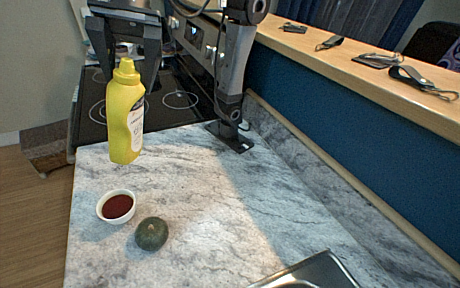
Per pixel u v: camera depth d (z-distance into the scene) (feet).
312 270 1.333
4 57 5.193
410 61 1.356
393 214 1.246
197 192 1.776
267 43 1.781
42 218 4.802
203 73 3.011
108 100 1.029
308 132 1.758
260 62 2.139
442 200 1.037
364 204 1.365
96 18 0.939
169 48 4.297
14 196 5.229
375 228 1.334
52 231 4.578
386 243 1.290
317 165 1.665
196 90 3.139
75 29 5.318
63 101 6.383
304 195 1.774
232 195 1.760
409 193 1.165
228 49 1.664
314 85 1.585
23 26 4.936
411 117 0.970
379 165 1.280
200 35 2.742
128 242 1.451
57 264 4.087
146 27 0.980
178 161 2.047
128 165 1.995
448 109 0.905
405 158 1.142
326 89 1.497
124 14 0.947
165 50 4.288
